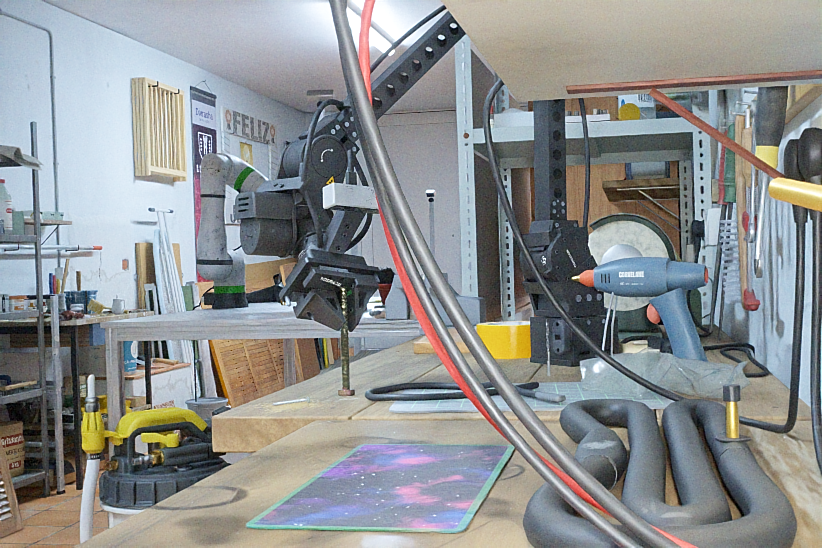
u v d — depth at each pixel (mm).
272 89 8884
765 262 1545
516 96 969
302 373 9136
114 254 6412
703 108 2293
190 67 7632
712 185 2281
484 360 428
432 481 734
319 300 1221
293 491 715
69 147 5959
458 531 600
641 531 418
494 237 3912
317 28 6625
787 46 769
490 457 815
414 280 484
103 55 6373
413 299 532
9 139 5386
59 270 5771
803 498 658
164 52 7211
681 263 1298
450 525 611
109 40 6452
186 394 6535
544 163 1503
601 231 1757
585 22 669
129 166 6664
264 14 6219
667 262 1305
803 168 727
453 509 650
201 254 4354
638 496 571
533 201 4078
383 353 1781
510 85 906
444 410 1071
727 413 732
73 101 6015
